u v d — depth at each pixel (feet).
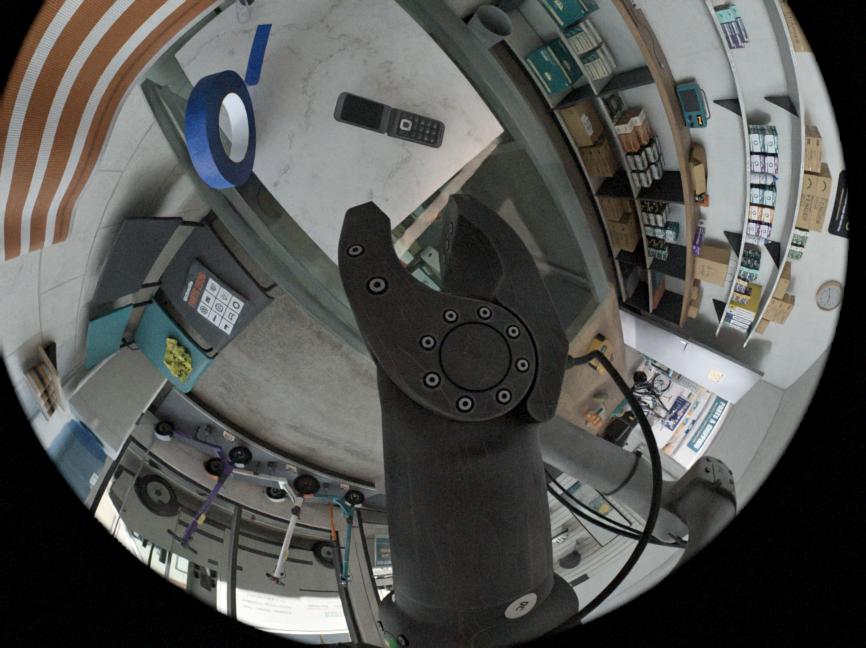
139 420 1.323
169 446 2.398
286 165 0.912
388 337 0.233
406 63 0.973
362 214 0.405
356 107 0.888
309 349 4.156
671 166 3.412
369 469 5.136
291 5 0.768
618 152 4.689
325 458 4.665
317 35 0.842
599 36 2.717
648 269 4.706
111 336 1.230
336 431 4.600
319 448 4.561
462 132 1.092
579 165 5.179
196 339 3.442
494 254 0.336
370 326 0.241
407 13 0.926
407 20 0.934
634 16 1.705
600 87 3.295
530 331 0.241
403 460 0.181
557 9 2.602
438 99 1.039
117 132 0.659
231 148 0.754
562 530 2.498
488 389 0.194
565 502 0.388
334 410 4.494
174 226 1.688
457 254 0.458
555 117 4.776
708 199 2.665
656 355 5.663
